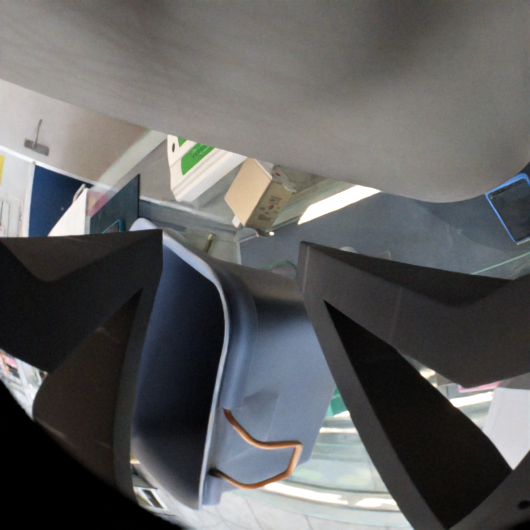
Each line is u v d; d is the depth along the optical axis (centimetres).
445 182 19.4
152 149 55.5
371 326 5.6
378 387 5.6
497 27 9.9
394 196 79.7
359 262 6.7
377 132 12.4
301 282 8.6
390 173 16.8
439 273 5.9
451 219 70.9
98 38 6.2
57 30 5.6
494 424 13.0
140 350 5.6
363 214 82.7
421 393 5.6
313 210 90.3
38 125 128.5
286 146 12.9
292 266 72.6
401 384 5.7
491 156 17.9
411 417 5.0
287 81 8.9
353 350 6.3
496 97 13.1
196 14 6.4
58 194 145.7
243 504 119.7
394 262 6.9
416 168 16.5
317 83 9.3
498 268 62.6
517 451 11.5
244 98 9.3
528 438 11.6
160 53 7.1
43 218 132.8
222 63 7.8
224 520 118.2
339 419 68.4
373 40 8.4
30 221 125.3
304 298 8.3
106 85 8.0
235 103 9.5
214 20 6.6
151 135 57.2
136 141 184.3
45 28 5.4
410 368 6.1
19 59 6.2
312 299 7.8
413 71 9.9
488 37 10.0
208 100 9.2
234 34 7.1
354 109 10.8
